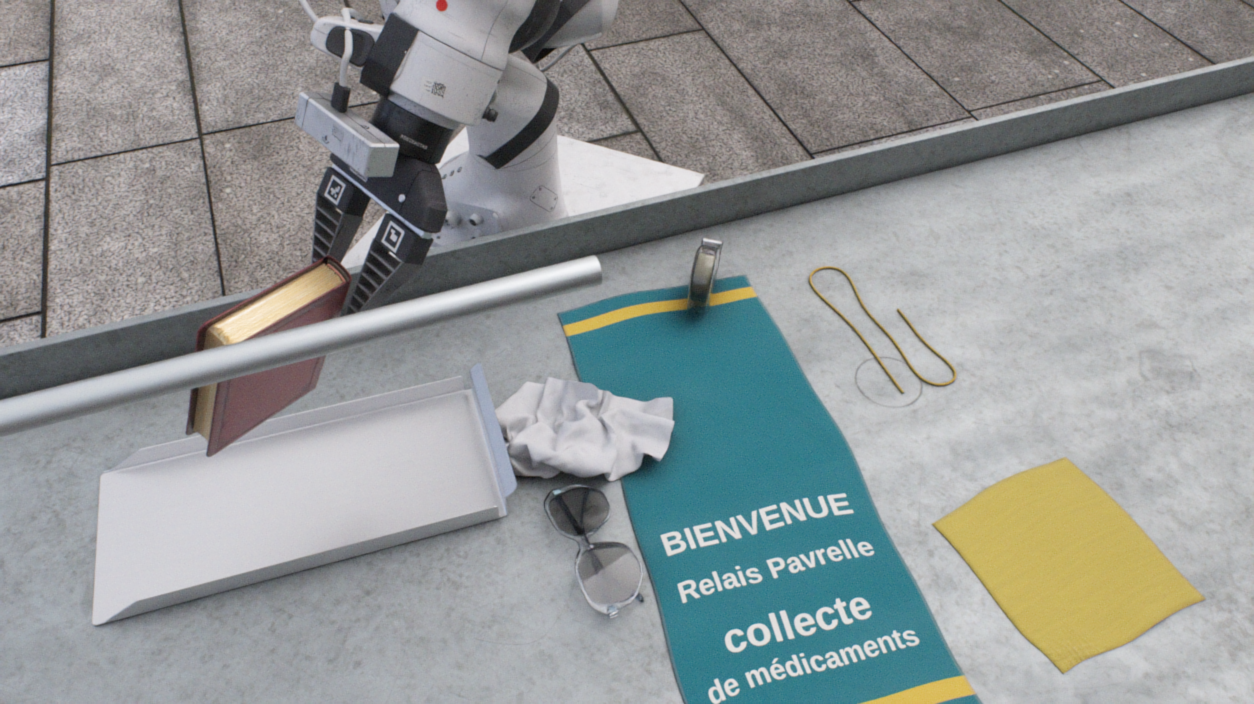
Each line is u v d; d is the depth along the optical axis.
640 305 1.087
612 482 0.924
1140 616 0.838
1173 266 1.153
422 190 0.678
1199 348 1.061
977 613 0.839
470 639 0.812
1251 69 1.376
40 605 0.826
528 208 1.158
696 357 1.036
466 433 0.959
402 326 0.335
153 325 0.981
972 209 1.219
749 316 1.079
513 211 1.152
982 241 1.177
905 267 1.142
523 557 0.867
